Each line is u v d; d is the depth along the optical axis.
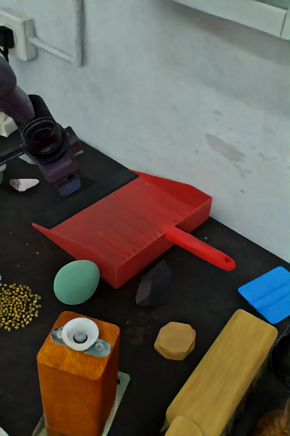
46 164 0.715
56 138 0.687
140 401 0.593
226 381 0.549
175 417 0.514
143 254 0.740
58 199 0.881
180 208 0.884
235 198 0.840
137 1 0.788
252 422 0.584
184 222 0.800
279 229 0.806
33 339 0.649
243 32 0.686
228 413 0.522
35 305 0.693
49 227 0.811
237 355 0.577
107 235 0.812
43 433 0.551
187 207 0.888
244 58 0.703
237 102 0.747
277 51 0.664
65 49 0.965
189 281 0.752
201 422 0.510
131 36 0.831
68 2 0.897
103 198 0.887
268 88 0.699
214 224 0.862
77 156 0.993
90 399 0.482
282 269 0.783
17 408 0.574
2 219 0.827
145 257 0.751
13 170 0.938
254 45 0.683
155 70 0.830
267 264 0.795
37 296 0.705
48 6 0.940
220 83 0.752
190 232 0.841
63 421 0.532
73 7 0.866
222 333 0.601
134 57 0.849
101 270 0.731
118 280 0.718
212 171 0.848
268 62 0.681
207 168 0.853
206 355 0.576
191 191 0.870
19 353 0.631
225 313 0.710
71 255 0.775
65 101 1.044
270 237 0.827
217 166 0.835
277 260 0.805
